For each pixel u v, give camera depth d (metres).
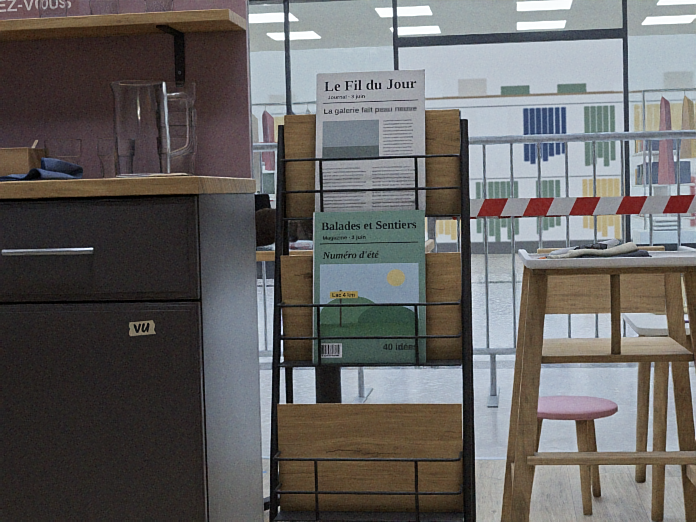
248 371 2.462
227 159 2.520
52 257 2.119
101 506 2.132
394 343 2.277
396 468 2.257
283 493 2.222
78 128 2.559
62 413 2.132
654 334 3.183
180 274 2.090
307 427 2.275
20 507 2.152
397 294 2.289
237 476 2.348
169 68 2.526
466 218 2.326
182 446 2.106
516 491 2.670
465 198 2.334
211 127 2.521
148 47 2.530
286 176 2.407
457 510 2.246
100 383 2.120
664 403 3.232
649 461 2.631
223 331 2.259
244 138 2.513
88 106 2.554
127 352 2.110
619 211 5.180
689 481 3.050
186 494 2.110
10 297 2.136
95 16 2.385
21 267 2.128
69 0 2.546
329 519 2.220
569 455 2.667
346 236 2.318
